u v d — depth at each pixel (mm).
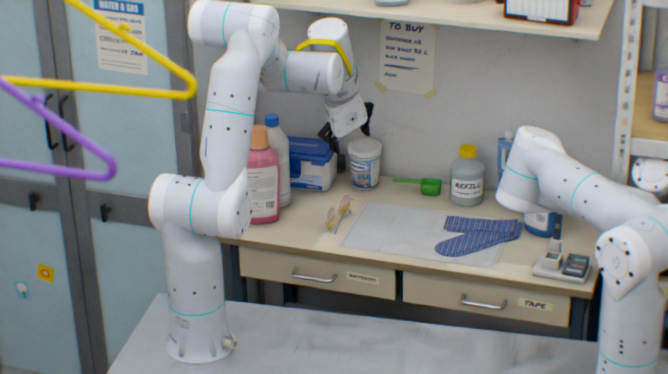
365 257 3439
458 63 3605
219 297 3044
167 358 3093
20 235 3785
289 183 3658
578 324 3366
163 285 3705
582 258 3337
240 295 3657
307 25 3694
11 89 1170
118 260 3714
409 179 3721
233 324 3207
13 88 1171
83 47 3431
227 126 2896
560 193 2924
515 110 3615
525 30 3222
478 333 3152
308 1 3395
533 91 3574
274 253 3536
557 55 3506
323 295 4092
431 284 3427
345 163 3854
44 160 3637
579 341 3113
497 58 3563
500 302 3387
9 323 3955
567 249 3448
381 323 3197
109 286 3768
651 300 2748
